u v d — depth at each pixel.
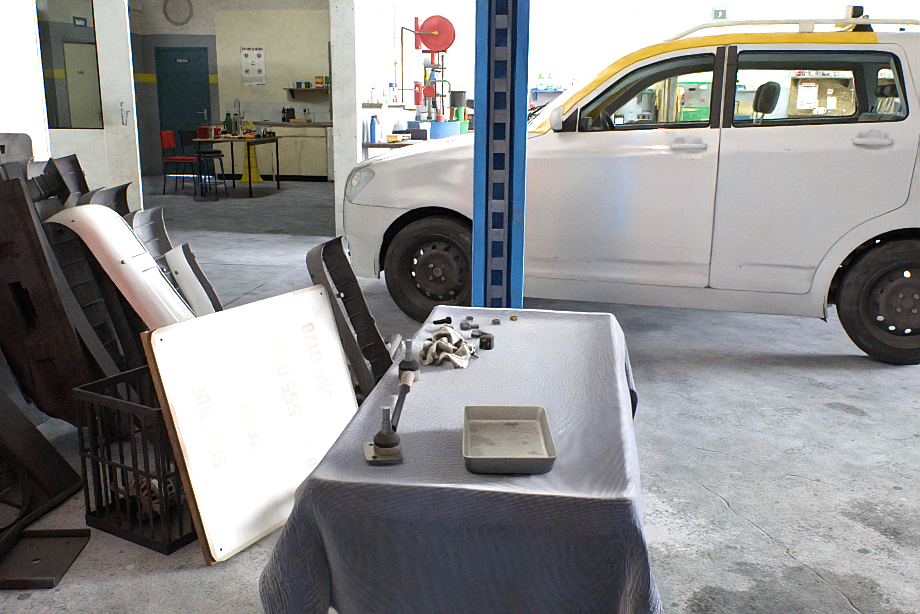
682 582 2.288
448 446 1.379
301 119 13.271
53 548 2.416
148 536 2.488
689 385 3.890
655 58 4.380
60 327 2.825
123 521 2.574
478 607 1.211
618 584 1.192
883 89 4.948
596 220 4.471
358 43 7.677
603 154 4.384
